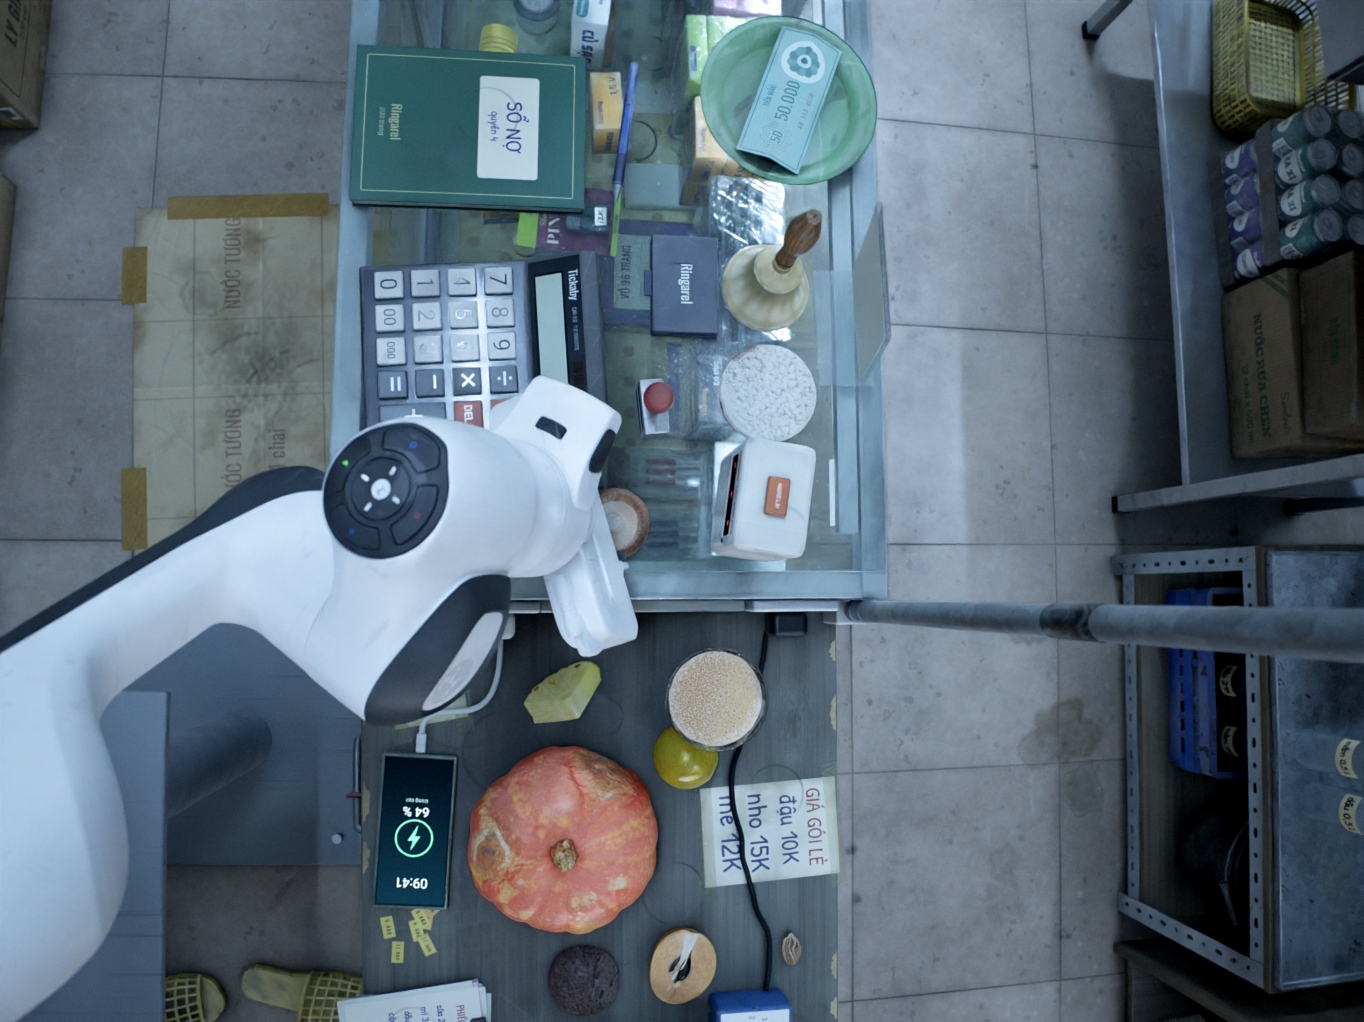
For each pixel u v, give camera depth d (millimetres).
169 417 1602
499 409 650
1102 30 1908
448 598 473
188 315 1620
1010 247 1873
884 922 1730
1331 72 1282
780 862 947
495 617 508
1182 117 1710
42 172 1602
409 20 1723
